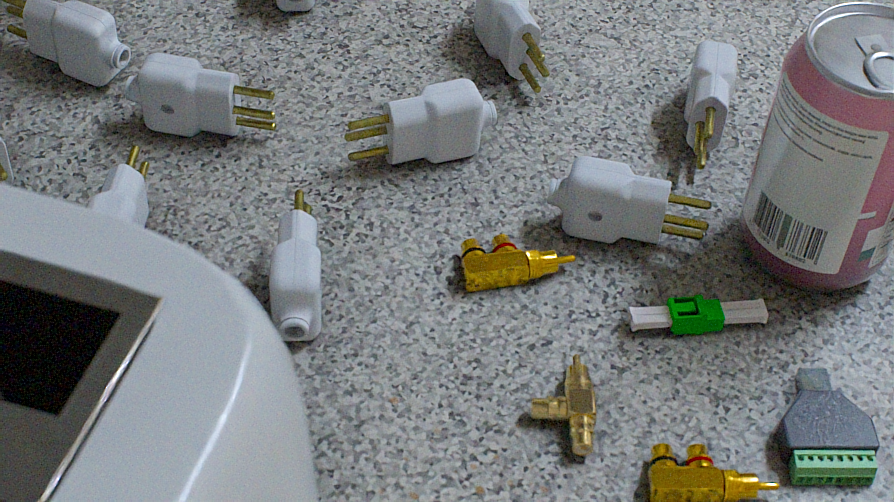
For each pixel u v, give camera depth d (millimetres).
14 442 312
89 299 341
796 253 588
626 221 612
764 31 732
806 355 587
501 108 682
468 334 586
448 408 560
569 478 540
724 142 673
